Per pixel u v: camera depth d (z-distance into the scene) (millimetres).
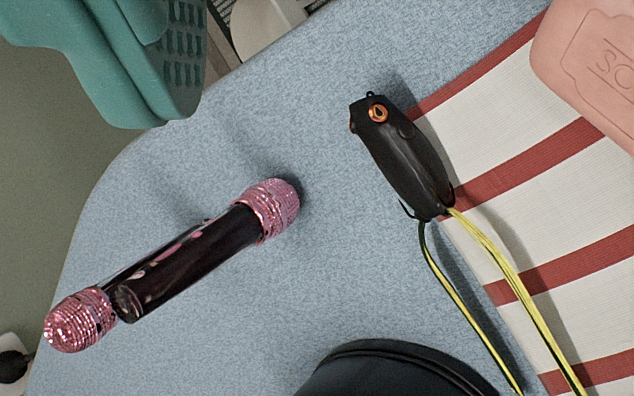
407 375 620
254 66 631
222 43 2010
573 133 514
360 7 563
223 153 675
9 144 1766
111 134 1868
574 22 455
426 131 567
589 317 551
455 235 584
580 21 453
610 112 462
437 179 557
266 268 694
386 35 560
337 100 599
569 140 517
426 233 598
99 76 141
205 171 693
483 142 548
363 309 654
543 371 585
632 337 537
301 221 656
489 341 602
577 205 529
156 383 830
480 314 598
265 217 622
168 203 730
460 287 599
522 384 600
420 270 612
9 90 1790
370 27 564
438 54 545
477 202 566
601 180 515
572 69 465
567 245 542
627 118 458
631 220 514
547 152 527
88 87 144
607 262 532
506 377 600
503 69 523
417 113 566
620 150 502
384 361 636
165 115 151
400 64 562
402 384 615
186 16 152
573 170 522
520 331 583
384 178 601
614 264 530
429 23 540
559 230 542
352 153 608
